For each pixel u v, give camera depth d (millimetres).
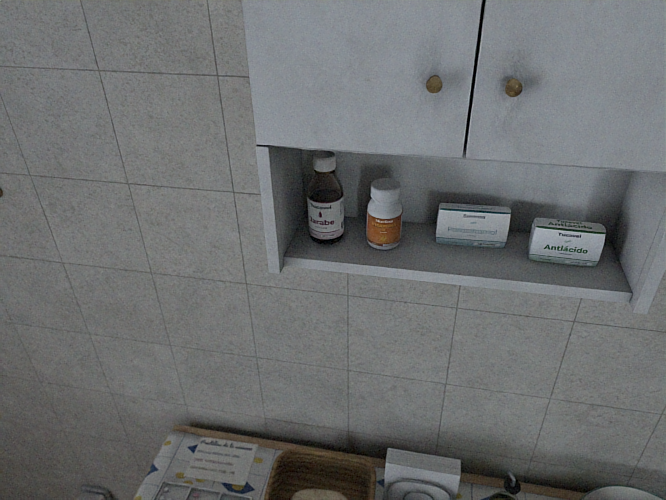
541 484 1184
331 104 627
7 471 1671
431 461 1063
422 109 609
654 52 530
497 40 553
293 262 795
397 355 1055
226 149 875
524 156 615
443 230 799
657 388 969
